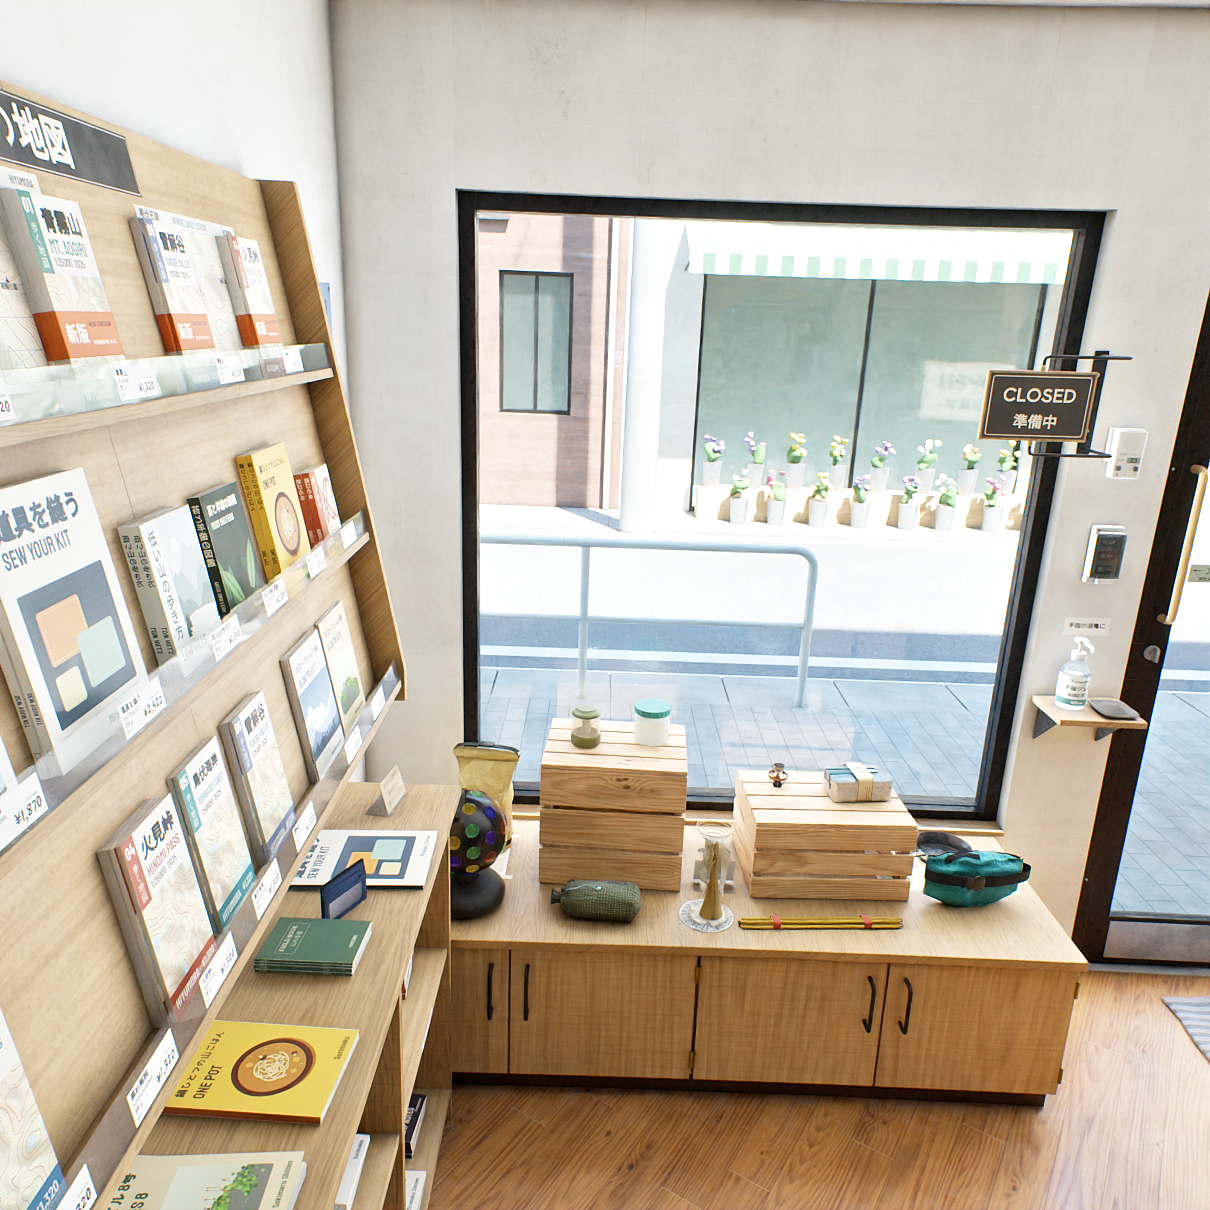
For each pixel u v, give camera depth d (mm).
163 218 1294
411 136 2239
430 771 2718
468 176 2263
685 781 2335
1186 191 2275
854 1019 2301
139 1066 966
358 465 1833
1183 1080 2518
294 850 1337
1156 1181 2221
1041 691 2643
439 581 2553
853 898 2419
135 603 1088
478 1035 2316
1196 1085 2504
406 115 2226
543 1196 2107
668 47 2185
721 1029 2310
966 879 2357
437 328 2363
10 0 1042
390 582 2554
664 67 2197
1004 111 2224
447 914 2128
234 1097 1226
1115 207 2284
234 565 1319
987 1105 2402
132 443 1130
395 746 2695
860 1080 2352
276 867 1244
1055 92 2213
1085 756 2700
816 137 2238
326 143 2165
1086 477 2470
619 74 2201
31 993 843
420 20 2171
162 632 1106
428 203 2280
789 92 2211
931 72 2201
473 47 2186
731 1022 2305
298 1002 1408
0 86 981
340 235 2293
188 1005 1045
